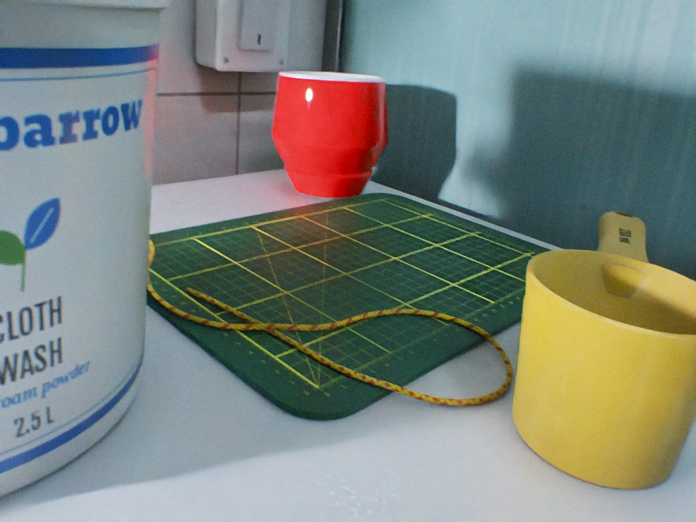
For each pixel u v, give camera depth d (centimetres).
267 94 66.1
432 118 61.5
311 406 25.1
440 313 33.8
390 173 66.7
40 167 16.6
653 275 26.5
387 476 22.2
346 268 39.2
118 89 18.5
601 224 34.4
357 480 21.9
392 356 29.5
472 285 38.9
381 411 25.9
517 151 55.4
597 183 50.7
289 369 27.5
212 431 23.5
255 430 23.9
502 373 29.9
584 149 51.0
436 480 22.3
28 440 19.1
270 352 28.6
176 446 22.5
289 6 59.5
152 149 22.6
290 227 45.4
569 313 21.5
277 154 69.6
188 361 27.9
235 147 65.0
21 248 16.9
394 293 36.4
